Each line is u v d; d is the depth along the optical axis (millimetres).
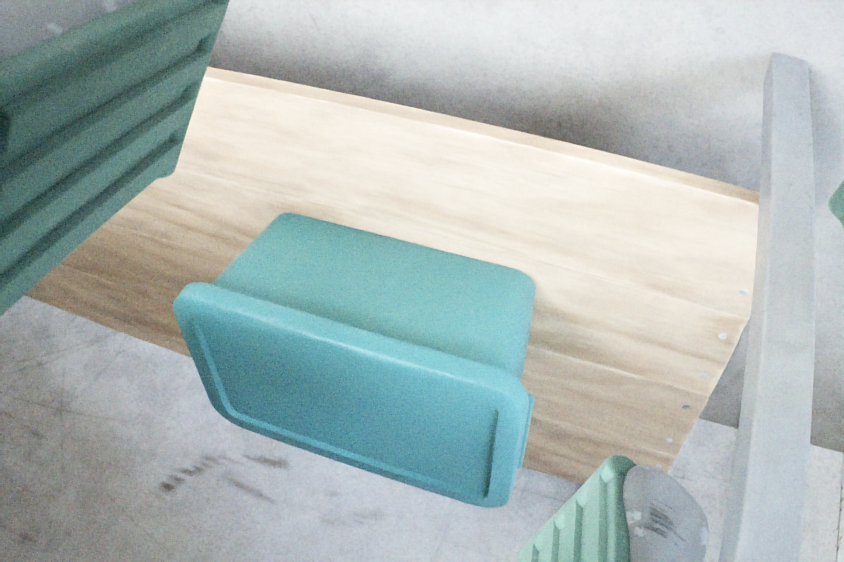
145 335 1181
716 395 1113
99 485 1083
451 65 870
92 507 1058
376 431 779
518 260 766
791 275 510
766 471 409
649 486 75
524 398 660
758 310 507
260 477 1102
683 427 865
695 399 822
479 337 704
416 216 772
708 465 1110
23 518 1038
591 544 72
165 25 52
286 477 1103
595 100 835
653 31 749
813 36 684
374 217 796
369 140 721
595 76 813
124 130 55
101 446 1128
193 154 825
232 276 757
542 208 706
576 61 808
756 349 481
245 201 851
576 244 723
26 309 1310
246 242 906
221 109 760
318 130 735
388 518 1061
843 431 1068
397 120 692
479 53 845
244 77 734
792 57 705
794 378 452
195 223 916
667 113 812
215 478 1099
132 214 952
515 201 712
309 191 802
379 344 674
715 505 1065
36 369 1222
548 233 725
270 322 693
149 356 1246
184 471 1105
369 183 762
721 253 666
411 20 844
